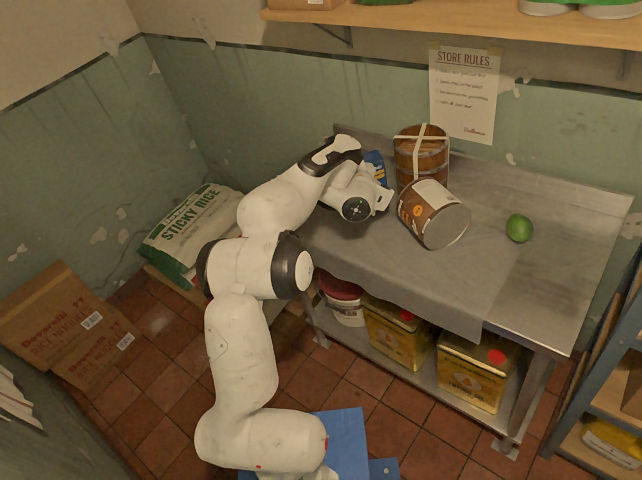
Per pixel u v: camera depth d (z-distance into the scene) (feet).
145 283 8.585
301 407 6.142
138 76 7.060
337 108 5.227
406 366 5.454
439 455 5.334
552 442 4.649
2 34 5.420
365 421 5.823
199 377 6.840
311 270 2.329
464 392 4.887
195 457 5.950
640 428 3.510
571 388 5.055
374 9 3.291
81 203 7.038
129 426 6.484
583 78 3.260
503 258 3.718
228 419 2.302
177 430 6.285
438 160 4.006
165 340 7.482
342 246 4.215
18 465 3.146
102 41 6.423
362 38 4.288
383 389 6.076
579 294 3.334
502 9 2.818
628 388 3.607
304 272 2.257
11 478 2.881
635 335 2.829
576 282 3.412
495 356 4.211
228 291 2.267
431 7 3.087
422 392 5.932
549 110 3.605
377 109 4.831
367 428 5.752
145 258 8.432
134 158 7.517
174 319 7.785
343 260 4.136
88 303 6.514
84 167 6.874
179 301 8.053
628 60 2.972
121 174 7.426
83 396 7.027
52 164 6.469
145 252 7.556
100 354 7.013
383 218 4.365
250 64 5.677
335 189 3.305
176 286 7.768
